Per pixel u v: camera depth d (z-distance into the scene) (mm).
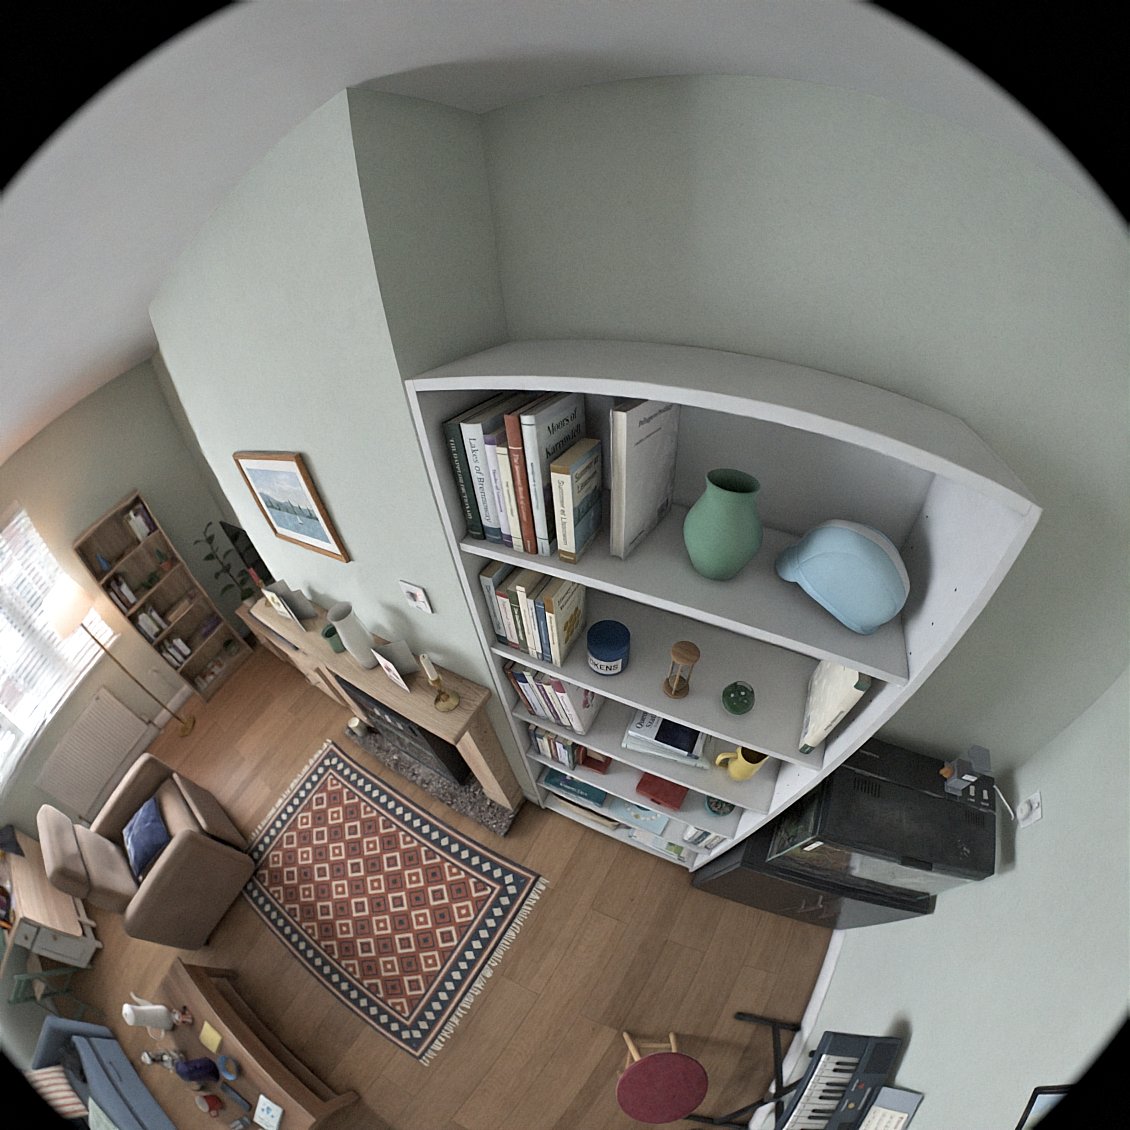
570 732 1088
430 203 388
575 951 1381
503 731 1358
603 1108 831
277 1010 1073
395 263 407
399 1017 1147
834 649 475
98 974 787
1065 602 376
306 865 1654
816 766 647
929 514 448
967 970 420
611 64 181
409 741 1764
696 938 1357
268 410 729
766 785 914
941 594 382
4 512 832
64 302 227
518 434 508
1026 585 432
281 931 1383
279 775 2036
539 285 577
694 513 537
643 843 1618
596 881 1601
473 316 584
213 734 2243
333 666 1240
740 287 441
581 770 1309
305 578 1348
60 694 1444
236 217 348
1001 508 256
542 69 197
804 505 609
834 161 213
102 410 1290
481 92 249
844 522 477
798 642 491
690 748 970
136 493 1595
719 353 497
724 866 1157
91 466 1364
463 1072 975
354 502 815
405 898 1564
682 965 1280
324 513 899
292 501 947
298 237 370
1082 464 239
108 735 1778
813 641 488
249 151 207
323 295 446
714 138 267
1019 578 437
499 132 352
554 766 1328
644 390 366
